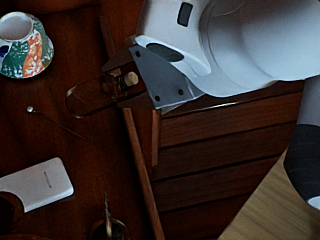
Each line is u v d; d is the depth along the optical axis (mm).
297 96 2184
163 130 2113
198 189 2012
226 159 2064
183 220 1961
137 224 1032
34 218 1035
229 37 517
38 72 1155
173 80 621
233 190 2012
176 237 1935
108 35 1176
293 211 1070
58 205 1046
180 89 617
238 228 1054
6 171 1075
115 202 1050
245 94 2185
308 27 449
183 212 1974
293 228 1056
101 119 1126
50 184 1046
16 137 1106
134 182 1068
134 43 669
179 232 1942
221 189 2013
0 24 1116
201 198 1997
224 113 2148
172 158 2063
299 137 518
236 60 522
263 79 532
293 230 1054
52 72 1172
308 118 520
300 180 514
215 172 2041
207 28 536
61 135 1109
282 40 469
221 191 2010
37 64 1147
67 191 1041
